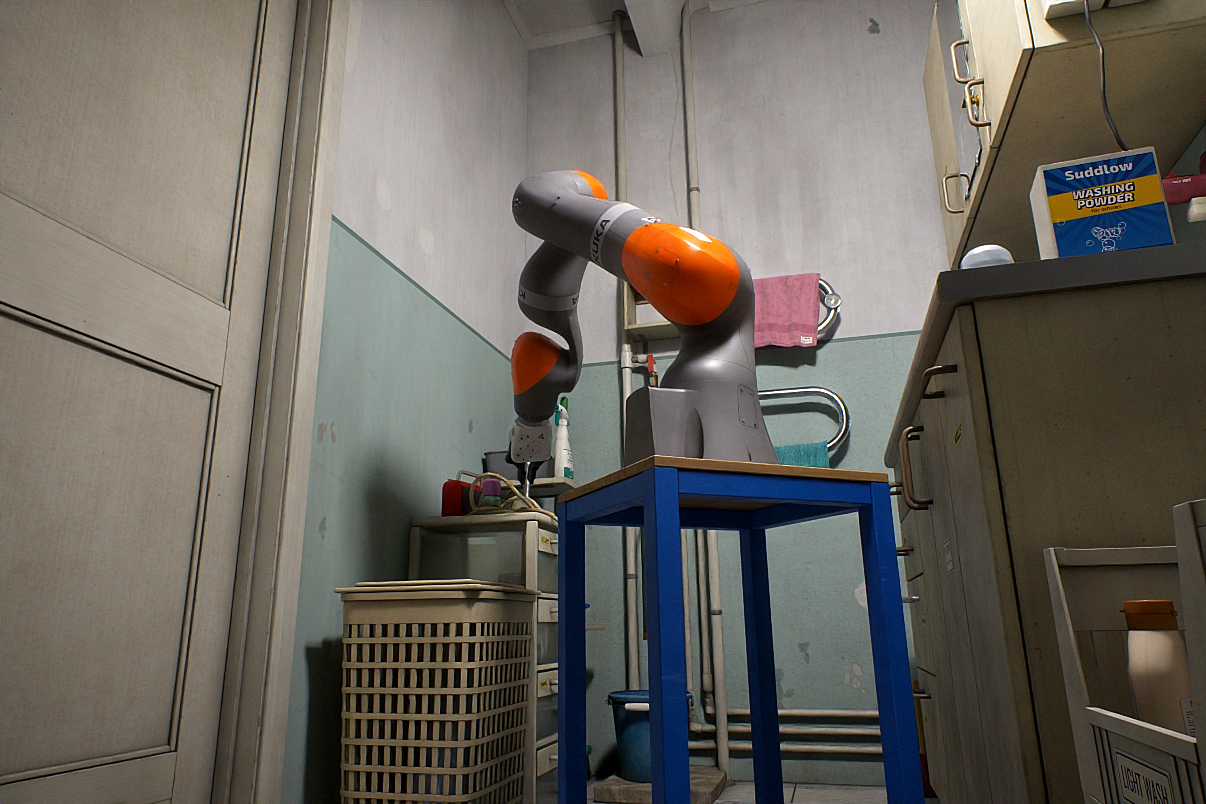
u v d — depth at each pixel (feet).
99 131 4.561
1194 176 4.232
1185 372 2.984
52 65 4.306
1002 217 6.136
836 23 10.134
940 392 3.783
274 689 5.054
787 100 10.037
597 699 8.751
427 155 7.932
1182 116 4.930
